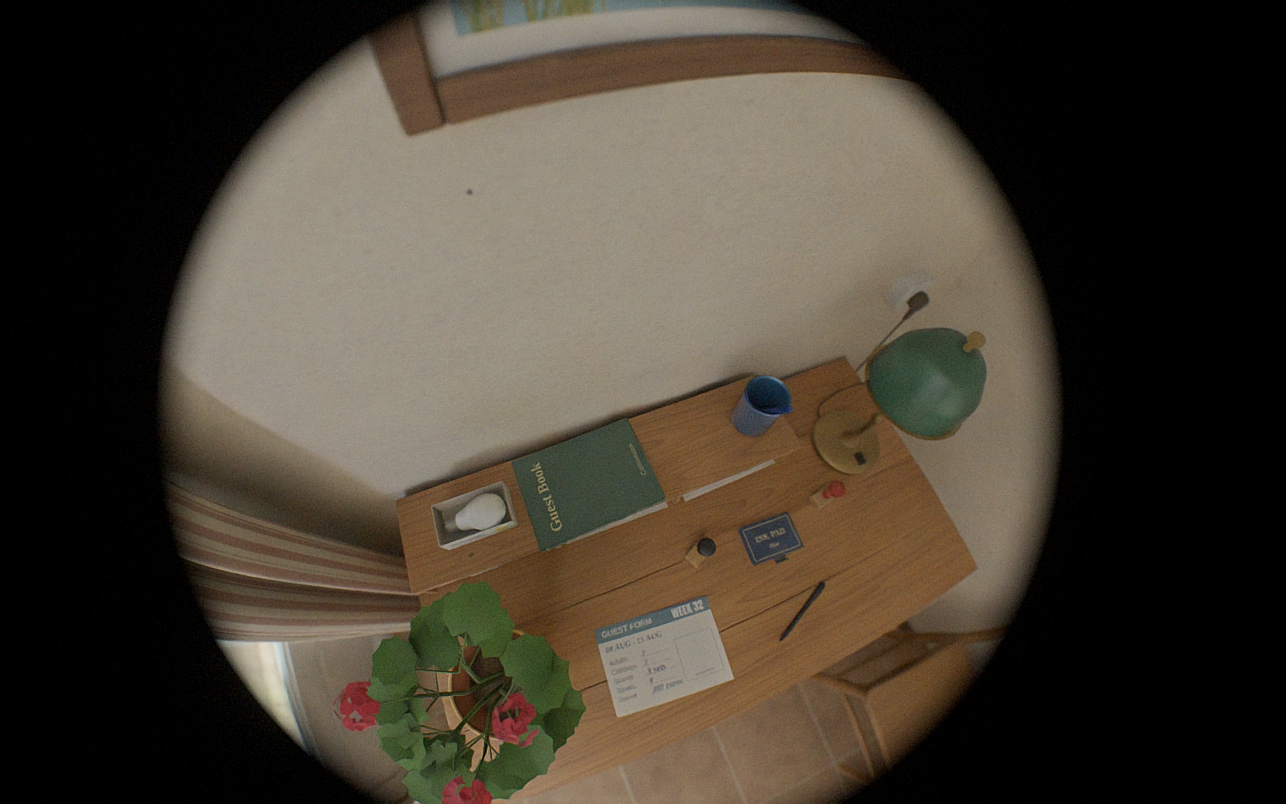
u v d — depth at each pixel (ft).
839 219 1.562
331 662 3.126
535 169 0.963
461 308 1.277
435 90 0.675
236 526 1.262
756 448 2.372
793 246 1.623
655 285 1.534
